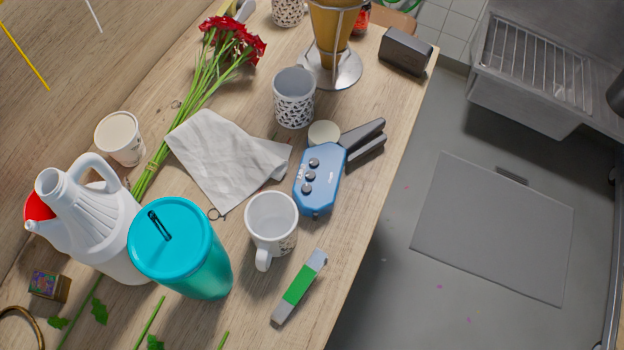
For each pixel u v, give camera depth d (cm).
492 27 159.0
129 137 63.0
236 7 84.4
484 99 151.2
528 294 146.6
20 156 54.0
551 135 148.4
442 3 167.8
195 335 56.1
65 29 53.2
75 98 62.0
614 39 133.3
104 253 43.9
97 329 55.3
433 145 179.8
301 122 72.4
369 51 84.4
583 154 181.4
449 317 143.2
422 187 169.4
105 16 60.5
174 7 78.3
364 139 70.0
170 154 70.8
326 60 77.1
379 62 82.9
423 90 79.6
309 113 71.5
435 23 179.8
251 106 76.2
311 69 80.4
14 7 42.0
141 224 40.1
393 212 163.6
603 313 142.0
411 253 155.3
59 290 54.9
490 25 158.6
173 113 75.2
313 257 58.3
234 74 80.1
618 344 115.8
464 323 142.0
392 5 182.1
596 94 134.2
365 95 78.3
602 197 169.6
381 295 147.2
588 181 173.7
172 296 58.7
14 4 41.8
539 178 173.5
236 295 59.3
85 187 41.3
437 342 138.6
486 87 144.8
